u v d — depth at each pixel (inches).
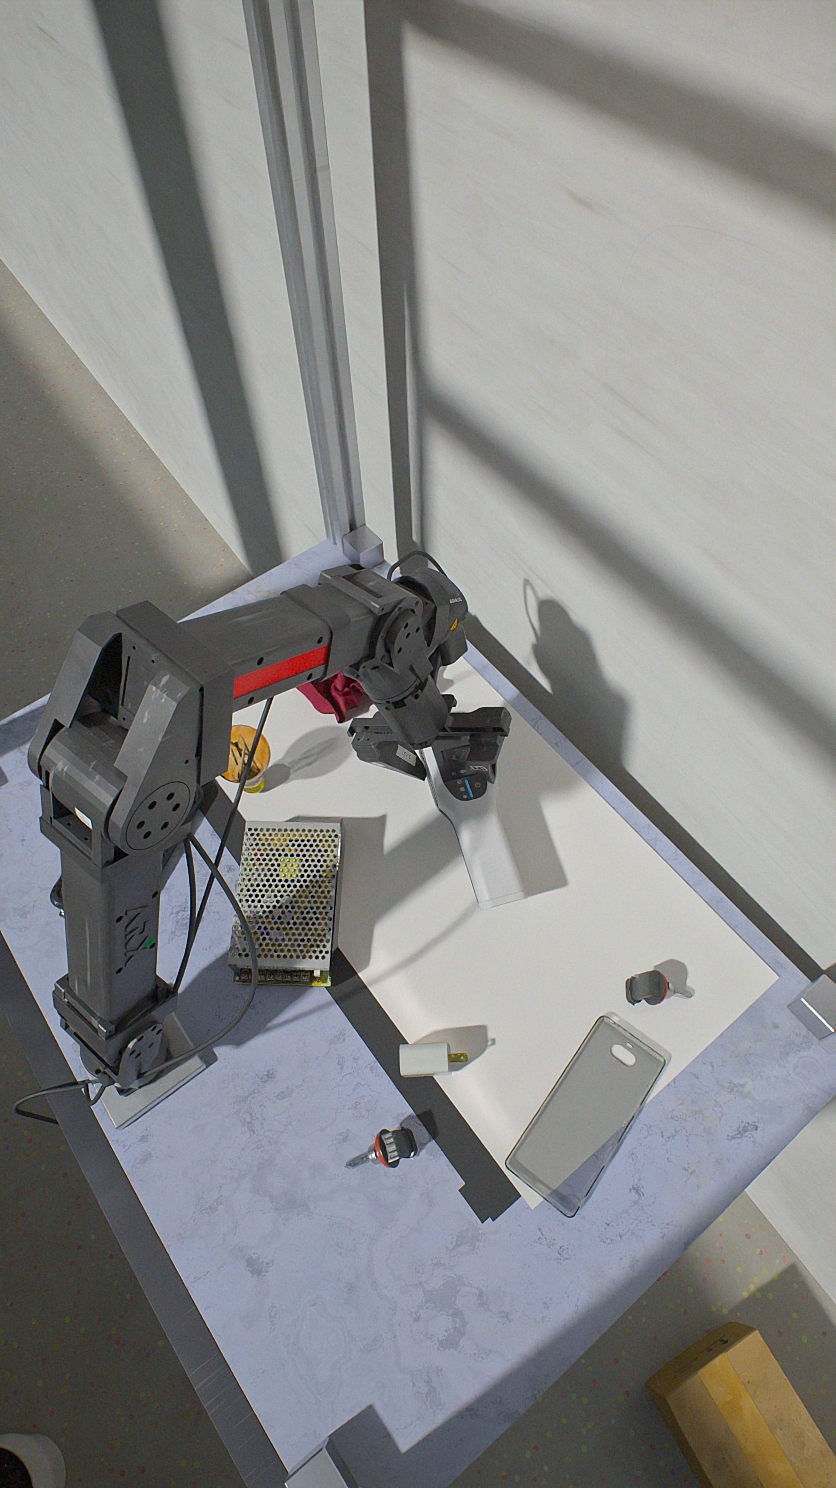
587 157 21.22
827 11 14.70
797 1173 44.23
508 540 35.39
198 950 31.35
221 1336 24.90
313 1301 25.37
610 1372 48.04
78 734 18.65
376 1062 29.14
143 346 71.12
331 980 29.58
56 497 88.08
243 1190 27.05
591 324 24.40
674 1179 27.03
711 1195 26.75
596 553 30.40
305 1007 30.18
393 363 35.73
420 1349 24.68
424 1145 27.71
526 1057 29.07
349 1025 29.83
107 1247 51.81
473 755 29.73
